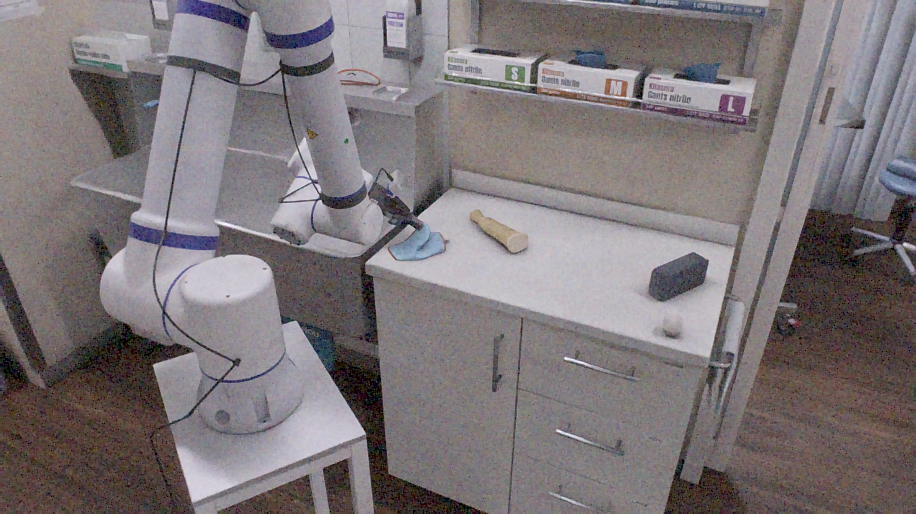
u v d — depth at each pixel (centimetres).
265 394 119.7
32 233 234.8
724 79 150.7
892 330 288.1
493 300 152.5
